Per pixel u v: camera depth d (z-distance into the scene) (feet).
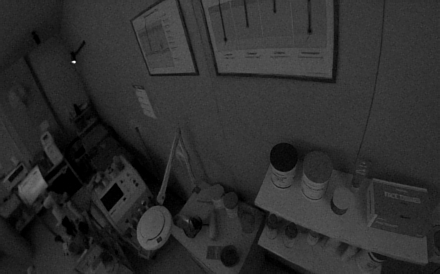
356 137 1.289
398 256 0.675
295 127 1.790
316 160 1.452
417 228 0.620
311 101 1.514
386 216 0.851
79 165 11.792
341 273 1.464
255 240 2.847
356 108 1.192
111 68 4.997
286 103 1.737
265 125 2.095
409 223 0.680
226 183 3.560
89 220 4.507
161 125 4.357
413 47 0.634
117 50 4.030
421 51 0.588
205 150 3.452
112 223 4.185
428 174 0.735
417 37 0.584
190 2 1.928
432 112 0.620
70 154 11.184
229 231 3.019
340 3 0.948
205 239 3.054
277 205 1.650
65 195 5.093
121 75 4.651
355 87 1.131
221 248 2.818
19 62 7.732
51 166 8.788
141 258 5.298
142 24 2.749
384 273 1.467
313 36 1.211
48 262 6.087
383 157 1.119
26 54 8.165
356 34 0.957
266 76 1.716
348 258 1.446
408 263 1.055
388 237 0.834
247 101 2.115
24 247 6.047
